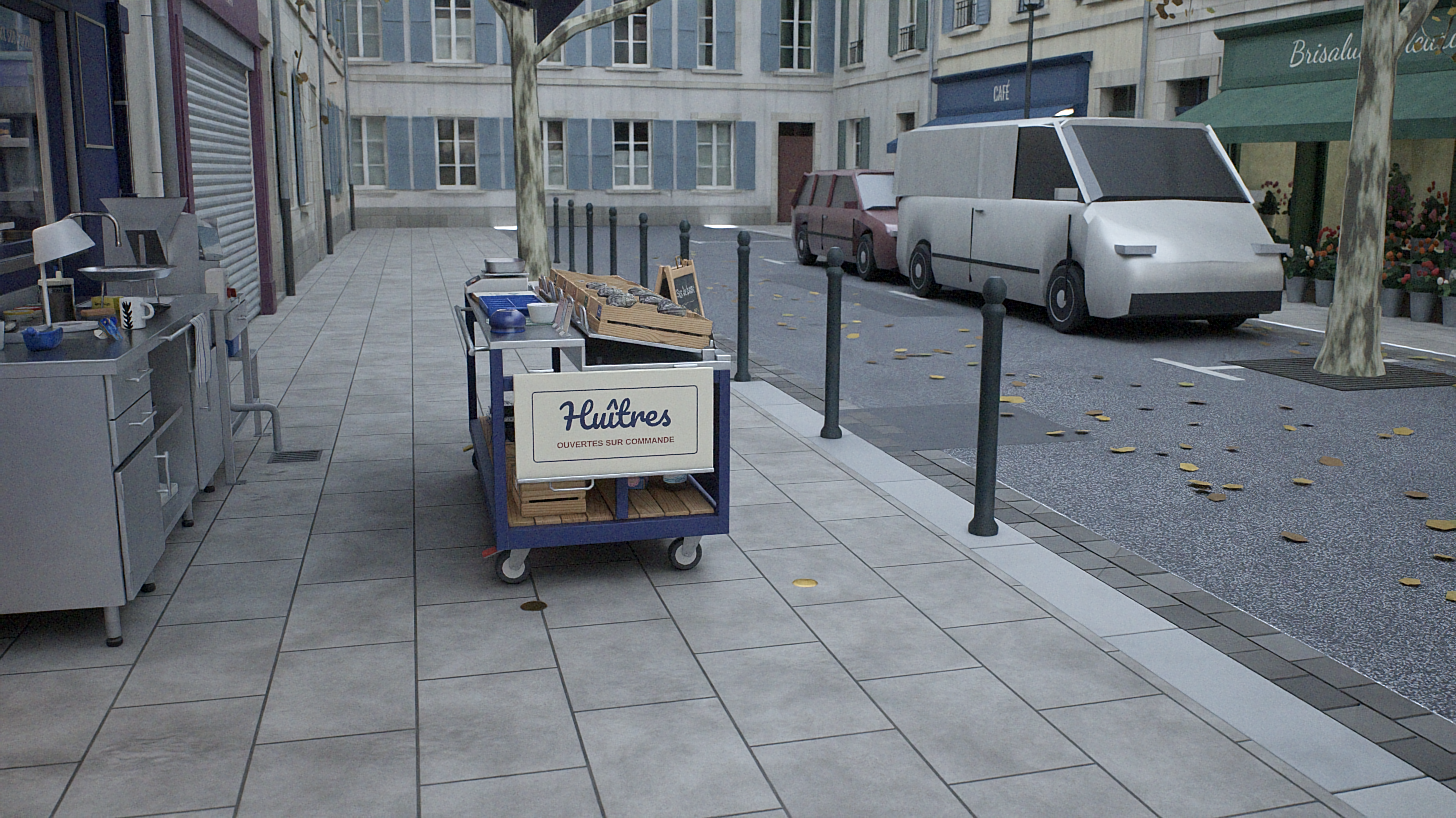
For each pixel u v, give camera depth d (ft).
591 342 14.470
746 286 26.199
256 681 10.777
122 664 11.095
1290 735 9.839
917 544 14.963
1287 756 9.478
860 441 20.708
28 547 11.036
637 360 13.116
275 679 10.826
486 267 17.243
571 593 13.145
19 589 11.081
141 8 22.123
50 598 11.170
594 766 9.307
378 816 8.534
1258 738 9.790
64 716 10.004
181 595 12.937
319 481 17.773
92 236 18.211
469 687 10.717
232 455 17.458
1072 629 12.175
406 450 19.791
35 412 10.842
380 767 9.245
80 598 11.242
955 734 9.876
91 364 10.893
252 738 9.684
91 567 11.218
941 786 9.028
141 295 16.525
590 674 11.025
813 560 14.325
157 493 12.742
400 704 10.354
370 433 21.049
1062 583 13.564
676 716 10.184
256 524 15.581
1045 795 8.894
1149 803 8.771
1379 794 8.875
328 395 24.572
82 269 14.454
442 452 19.671
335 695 10.514
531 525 13.039
